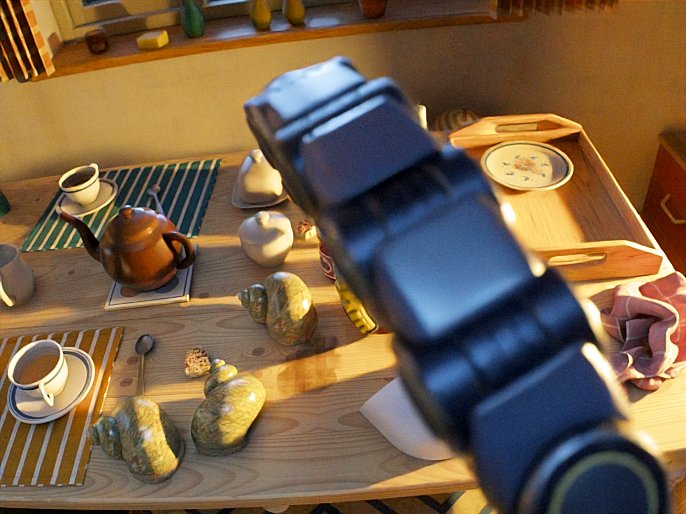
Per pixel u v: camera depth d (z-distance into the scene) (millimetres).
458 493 1401
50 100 1623
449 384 177
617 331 777
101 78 1588
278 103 269
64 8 1626
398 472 678
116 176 1284
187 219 1122
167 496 678
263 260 961
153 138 1729
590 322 180
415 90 1661
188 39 1564
